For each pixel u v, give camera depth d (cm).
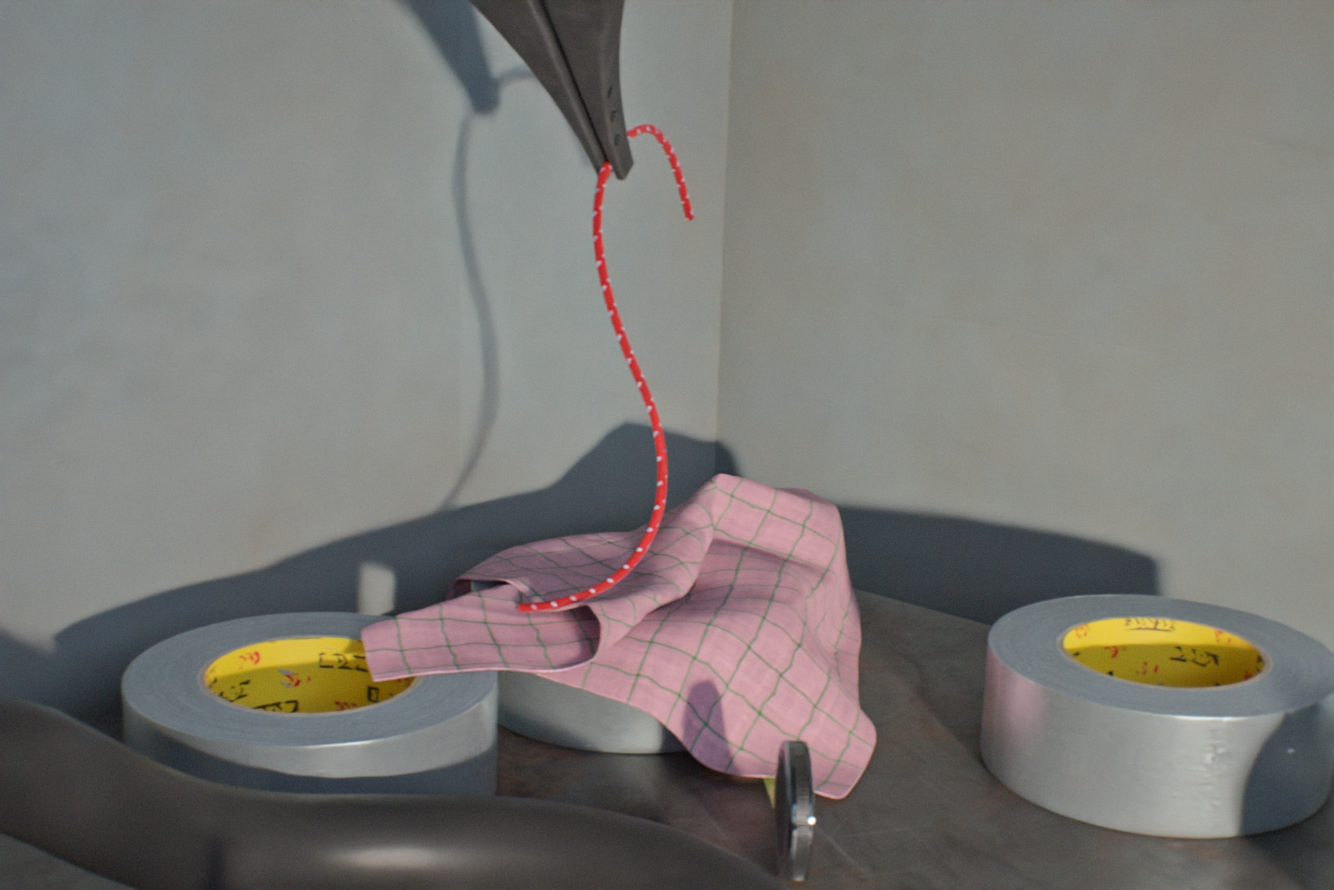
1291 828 82.2
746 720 86.2
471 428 104.7
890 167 109.9
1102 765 81.1
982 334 108.4
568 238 107.5
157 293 88.6
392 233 98.2
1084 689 82.0
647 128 86.8
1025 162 105.1
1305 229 97.0
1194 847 80.3
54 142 83.4
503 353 105.5
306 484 97.1
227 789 69.9
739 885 68.2
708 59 113.3
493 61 101.0
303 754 74.8
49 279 84.4
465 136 100.6
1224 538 102.4
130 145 86.2
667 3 109.9
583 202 107.9
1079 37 102.1
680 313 115.6
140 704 77.8
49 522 86.7
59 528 87.1
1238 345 100.1
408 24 96.5
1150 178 101.2
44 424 85.6
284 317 94.2
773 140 114.0
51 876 75.4
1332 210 96.1
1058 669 83.9
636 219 111.3
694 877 69.3
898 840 80.2
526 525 109.3
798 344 115.6
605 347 111.4
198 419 91.5
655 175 111.8
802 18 111.5
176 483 91.3
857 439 114.4
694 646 85.7
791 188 113.9
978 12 105.1
